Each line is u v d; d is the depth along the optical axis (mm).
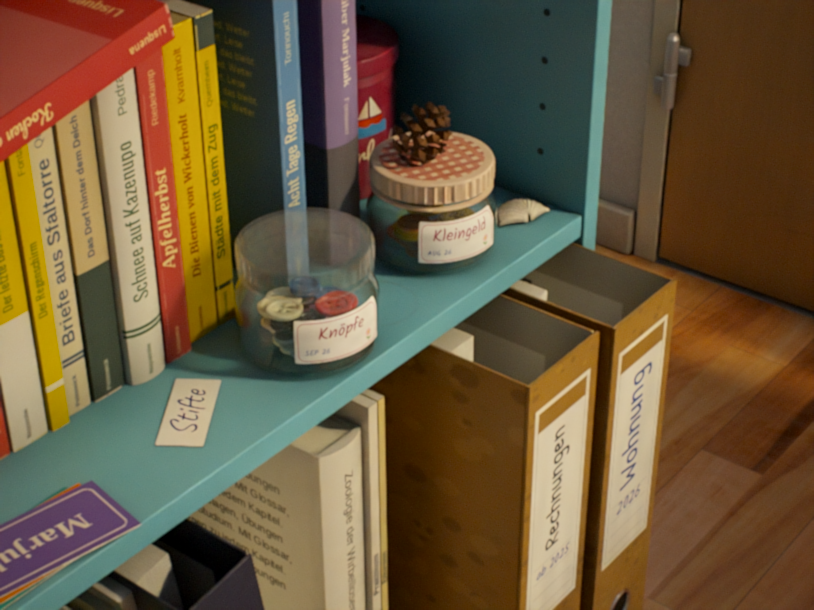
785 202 1610
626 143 1717
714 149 1638
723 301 1682
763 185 1618
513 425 891
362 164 1002
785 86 1551
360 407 880
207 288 867
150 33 679
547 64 965
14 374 767
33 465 777
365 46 982
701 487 1406
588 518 1006
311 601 927
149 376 840
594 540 1012
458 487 947
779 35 1531
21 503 751
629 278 991
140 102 769
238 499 929
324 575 907
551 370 884
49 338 776
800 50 1524
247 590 761
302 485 881
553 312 947
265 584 951
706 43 1588
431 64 1026
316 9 855
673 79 1619
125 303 809
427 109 922
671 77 1617
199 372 847
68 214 761
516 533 931
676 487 1407
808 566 1314
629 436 993
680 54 1606
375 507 918
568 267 1020
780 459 1441
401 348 875
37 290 758
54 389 791
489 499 933
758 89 1573
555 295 1039
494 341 975
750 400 1523
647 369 980
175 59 786
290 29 836
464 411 913
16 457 782
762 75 1563
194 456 782
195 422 806
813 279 1629
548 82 970
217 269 869
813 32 1506
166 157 797
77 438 796
